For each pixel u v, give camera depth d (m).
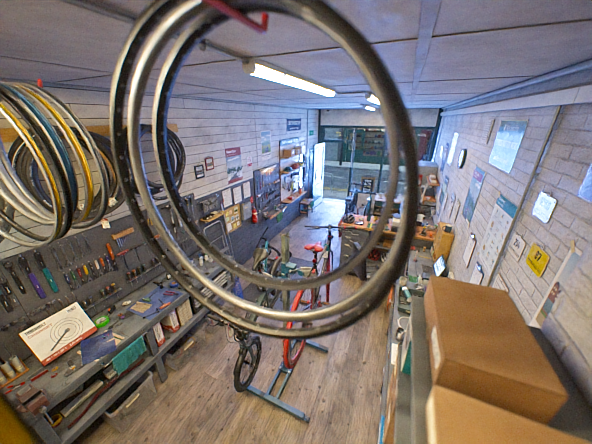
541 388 0.415
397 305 2.462
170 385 2.687
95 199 2.206
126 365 2.165
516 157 1.793
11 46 0.943
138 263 2.787
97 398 2.148
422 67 1.339
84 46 0.954
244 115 4.169
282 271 2.262
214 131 3.578
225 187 4.020
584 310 0.541
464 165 3.225
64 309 2.131
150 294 2.752
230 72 1.513
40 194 1.607
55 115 0.863
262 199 5.157
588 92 1.090
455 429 0.381
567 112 1.296
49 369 1.921
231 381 2.730
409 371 0.779
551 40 0.878
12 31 0.782
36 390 1.664
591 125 1.112
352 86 2.174
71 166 0.887
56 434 1.808
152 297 2.705
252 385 2.689
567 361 0.563
